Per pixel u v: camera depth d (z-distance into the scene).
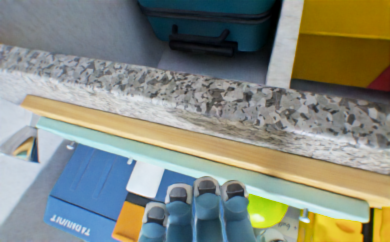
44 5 0.398
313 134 0.121
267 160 0.164
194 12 0.510
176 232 0.125
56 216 0.380
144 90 0.153
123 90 0.157
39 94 0.237
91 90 0.166
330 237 0.271
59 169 0.507
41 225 0.492
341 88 0.680
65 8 0.438
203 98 0.142
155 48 0.809
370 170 0.146
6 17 0.346
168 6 0.522
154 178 0.300
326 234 0.273
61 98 0.223
